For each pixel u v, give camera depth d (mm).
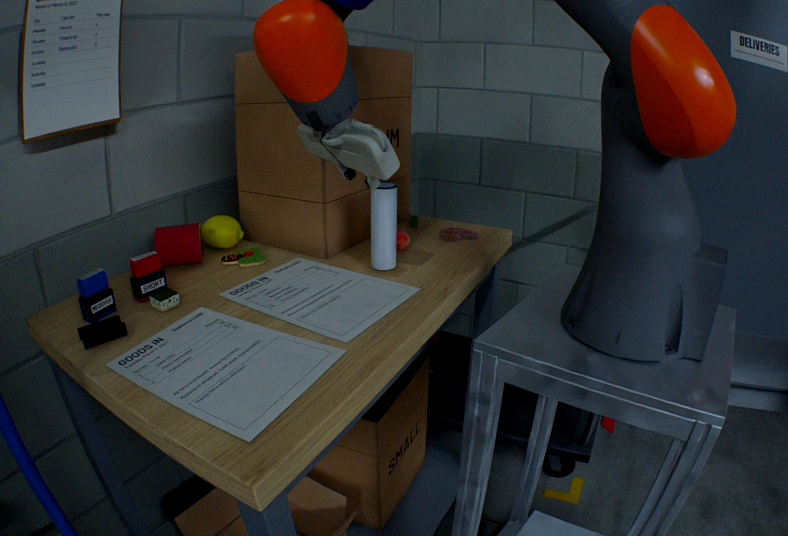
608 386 576
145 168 898
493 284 1181
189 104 972
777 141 1550
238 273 892
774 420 1624
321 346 657
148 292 758
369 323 725
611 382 577
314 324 716
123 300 754
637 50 499
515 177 1990
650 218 600
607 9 499
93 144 761
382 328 715
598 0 499
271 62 594
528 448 1105
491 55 1868
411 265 952
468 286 914
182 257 888
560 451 1418
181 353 613
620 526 1269
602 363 621
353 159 754
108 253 843
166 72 887
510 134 1943
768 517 1113
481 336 697
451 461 1425
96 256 814
